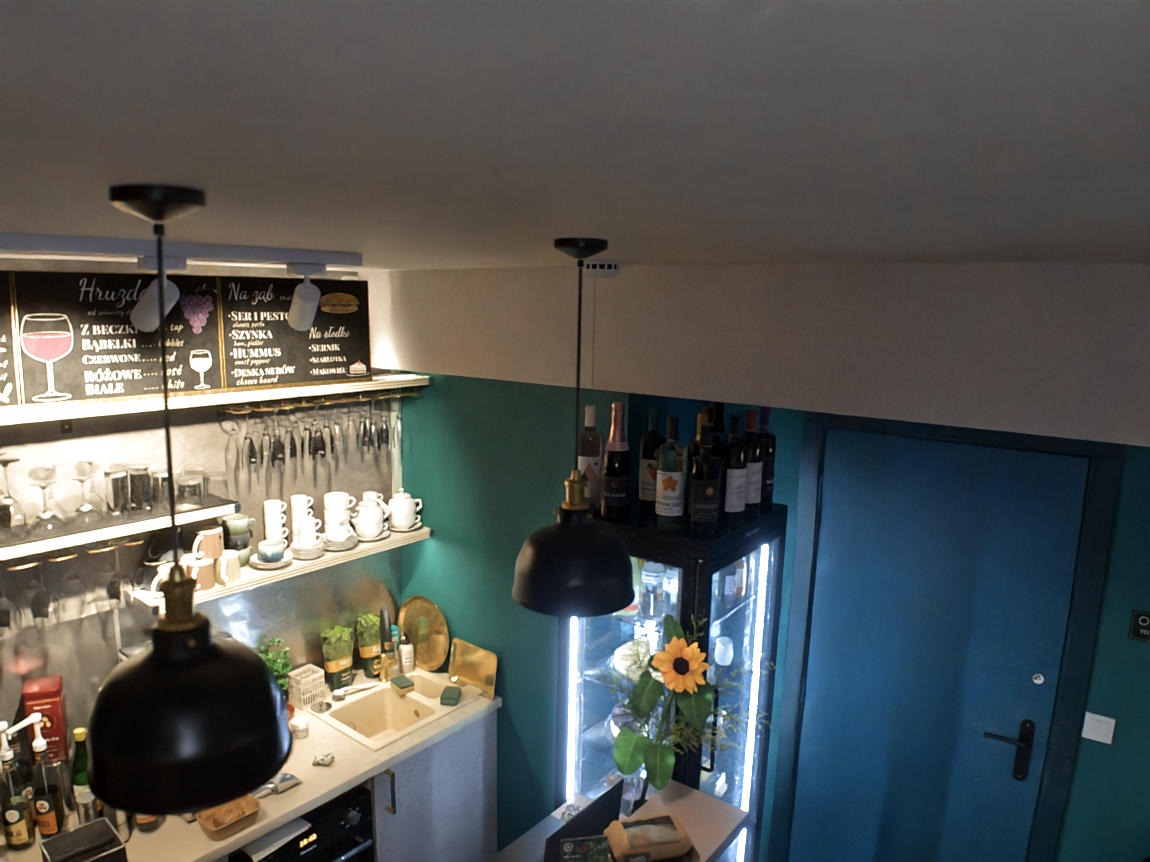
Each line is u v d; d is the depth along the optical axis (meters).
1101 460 2.148
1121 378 1.502
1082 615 2.212
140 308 1.549
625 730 1.981
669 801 1.951
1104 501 2.152
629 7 0.303
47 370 1.993
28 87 0.407
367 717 3.003
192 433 2.537
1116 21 0.285
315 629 3.005
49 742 2.120
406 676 3.157
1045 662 2.300
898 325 1.774
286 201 0.917
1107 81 0.361
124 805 0.801
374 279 2.934
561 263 2.224
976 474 2.384
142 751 0.797
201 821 2.119
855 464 2.625
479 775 2.995
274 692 0.918
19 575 2.149
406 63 0.381
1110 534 2.159
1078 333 1.544
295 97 0.445
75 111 0.466
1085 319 1.533
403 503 3.088
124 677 0.851
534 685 2.901
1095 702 2.215
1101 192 0.684
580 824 1.828
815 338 1.902
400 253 1.881
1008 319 1.626
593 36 0.339
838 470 2.665
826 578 2.729
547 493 2.762
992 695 2.407
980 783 2.450
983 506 2.379
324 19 0.319
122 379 2.153
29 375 1.958
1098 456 2.153
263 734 0.871
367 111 0.480
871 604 2.635
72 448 2.239
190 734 0.812
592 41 0.345
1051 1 0.272
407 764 2.681
